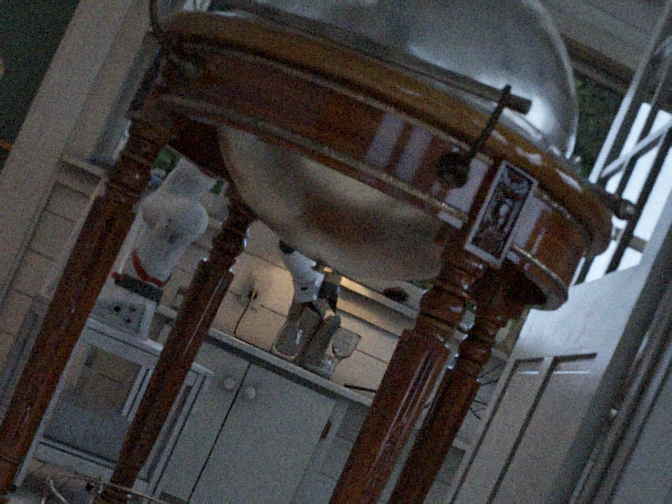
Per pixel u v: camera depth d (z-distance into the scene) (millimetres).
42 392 1404
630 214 1432
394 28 1286
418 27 1284
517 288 1648
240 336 3863
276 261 3839
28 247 3817
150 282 3053
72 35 3726
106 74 3744
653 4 3768
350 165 1229
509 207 1268
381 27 1289
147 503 3081
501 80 1308
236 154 1448
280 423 3475
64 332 1396
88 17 3721
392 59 1166
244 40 1246
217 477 3488
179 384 1806
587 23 3772
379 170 1228
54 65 3740
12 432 1407
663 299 3931
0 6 3888
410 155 1231
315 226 1428
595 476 1687
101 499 1803
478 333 1667
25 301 3836
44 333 1397
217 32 1268
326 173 1358
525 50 1325
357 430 3903
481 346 1666
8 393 3187
